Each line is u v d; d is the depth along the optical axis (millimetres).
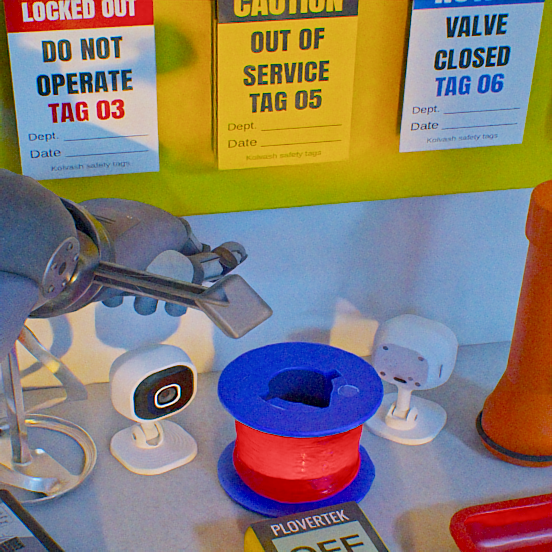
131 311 901
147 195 832
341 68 773
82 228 633
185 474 855
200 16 764
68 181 814
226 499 837
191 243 756
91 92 758
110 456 869
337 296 929
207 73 787
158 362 818
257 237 884
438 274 935
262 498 831
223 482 843
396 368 860
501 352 974
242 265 896
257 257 894
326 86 779
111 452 871
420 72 793
